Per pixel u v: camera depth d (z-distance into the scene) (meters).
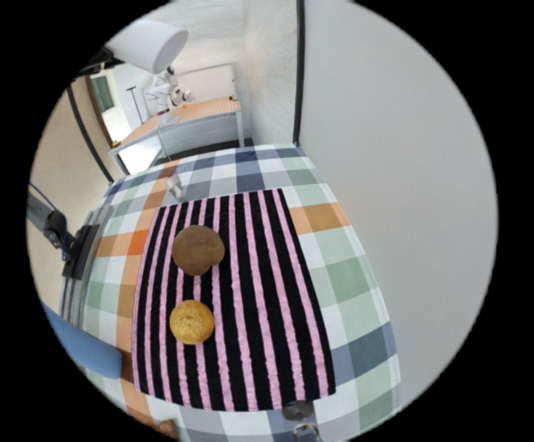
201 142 2.406
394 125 0.141
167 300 0.222
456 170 0.066
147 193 0.417
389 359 0.131
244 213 0.340
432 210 0.112
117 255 0.277
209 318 0.192
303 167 0.454
